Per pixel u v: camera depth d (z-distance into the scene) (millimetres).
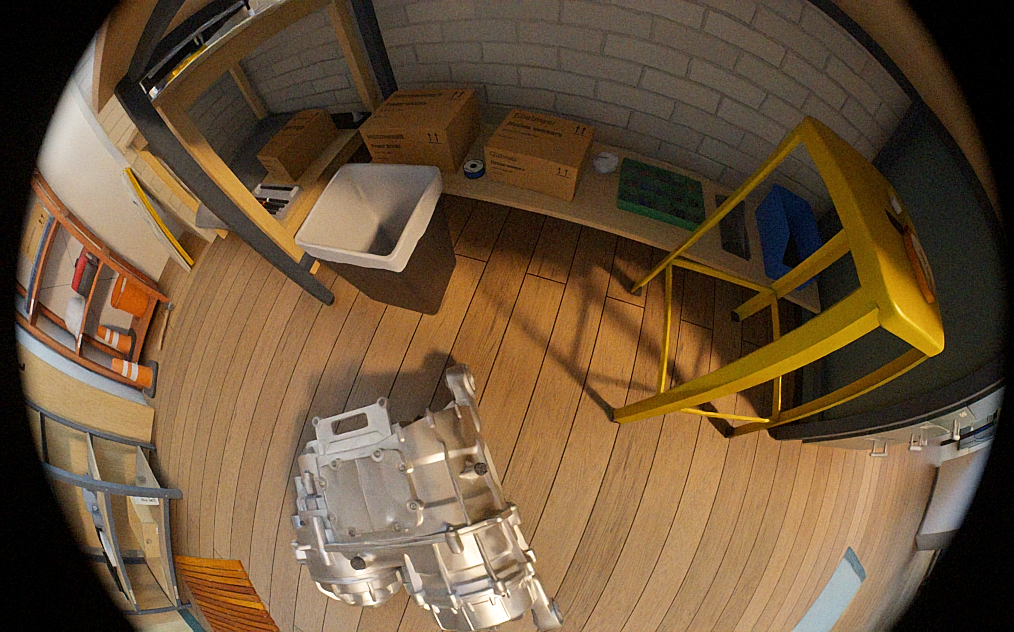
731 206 373
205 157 362
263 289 869
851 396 242
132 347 670
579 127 645
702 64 477
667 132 712
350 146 842
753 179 311
